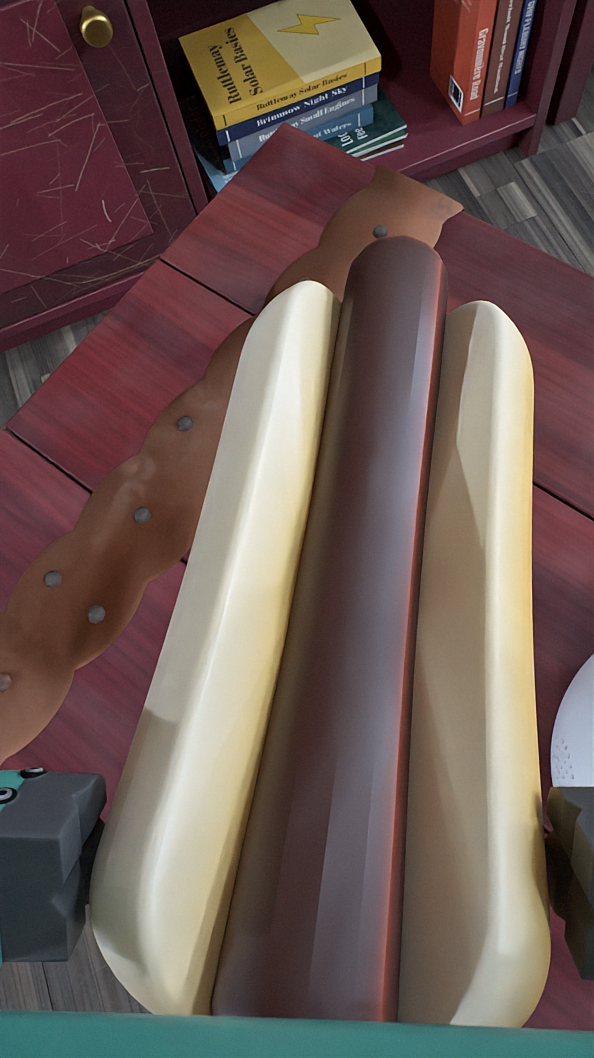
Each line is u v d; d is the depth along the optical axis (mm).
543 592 329
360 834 90
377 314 141
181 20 1092
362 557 119
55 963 773
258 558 119
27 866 86
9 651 344
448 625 115
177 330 394
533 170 1043
